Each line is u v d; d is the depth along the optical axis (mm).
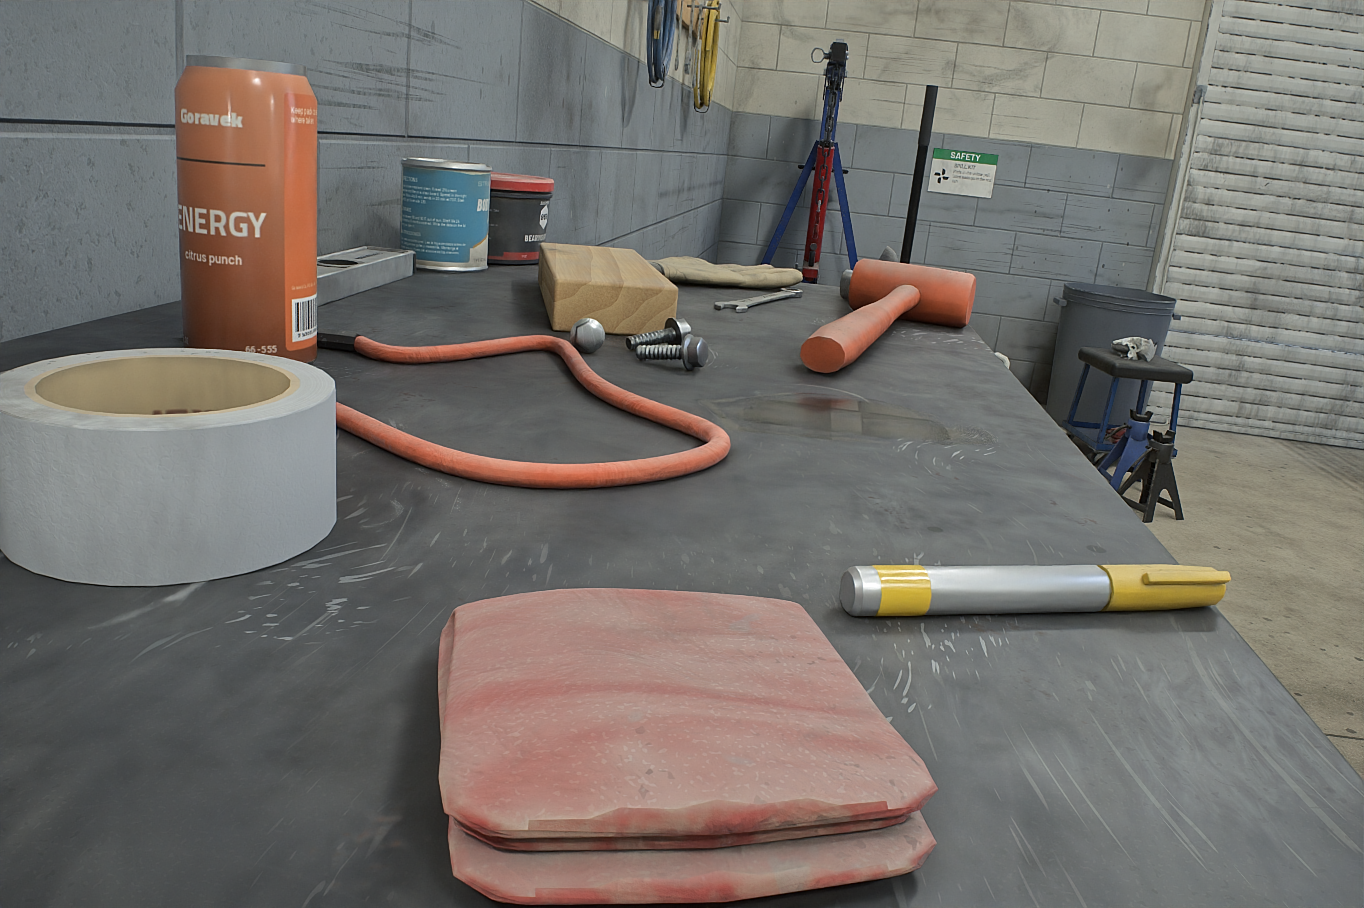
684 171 3331
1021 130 4561
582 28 1755
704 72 2998
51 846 181
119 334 581
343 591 295
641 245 2680
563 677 217
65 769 203
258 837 191
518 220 1021
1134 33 4381
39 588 276
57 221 584
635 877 178
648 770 188
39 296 578
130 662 245
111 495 274
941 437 533
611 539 355
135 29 627
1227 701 281
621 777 186
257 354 365
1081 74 4459
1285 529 3366
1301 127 4351
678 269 1004
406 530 344
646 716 203
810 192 4763
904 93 4583
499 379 563
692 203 3661
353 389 513
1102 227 4632
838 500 419
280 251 480
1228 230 4506
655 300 718
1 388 294
